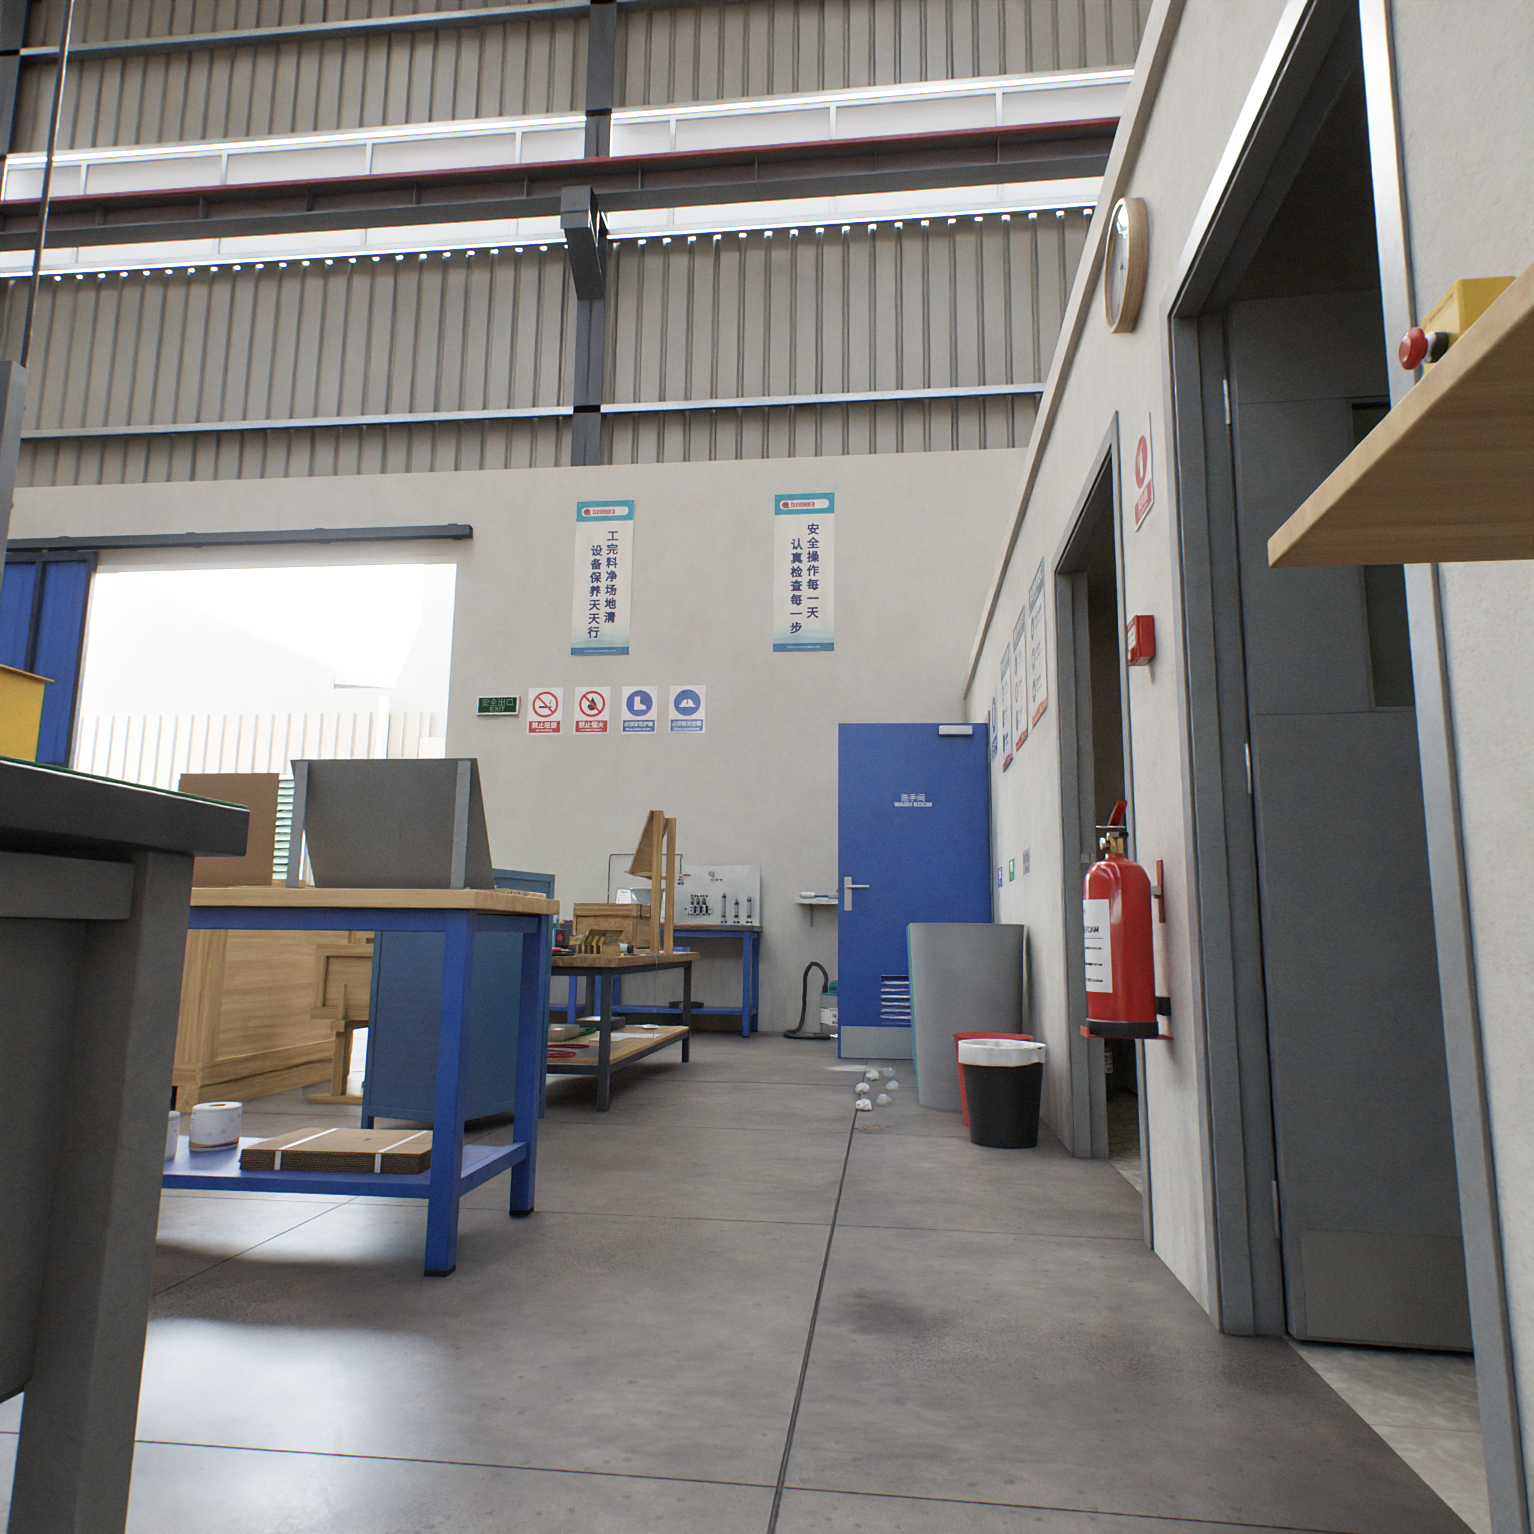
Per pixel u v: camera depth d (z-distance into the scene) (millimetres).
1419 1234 1892
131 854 757
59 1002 729
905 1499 1355
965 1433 1538
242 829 820
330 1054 5162
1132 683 2645
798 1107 4481
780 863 8355
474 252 9754
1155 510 2410
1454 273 1141
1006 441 8859
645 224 9566
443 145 9951
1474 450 581
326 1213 2697
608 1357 1796
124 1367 729
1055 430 3847
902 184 8863
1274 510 2131
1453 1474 1446
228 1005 4409
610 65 9696
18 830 628
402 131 9851
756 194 9003
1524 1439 1030
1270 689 2078
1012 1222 2694
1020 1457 1470
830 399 8925
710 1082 5221
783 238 9401
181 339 9992
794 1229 2598
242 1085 4474
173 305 10051
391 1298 2074
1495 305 481
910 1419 1580
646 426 9274
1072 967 3610
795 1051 6718
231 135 10276
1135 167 2598
